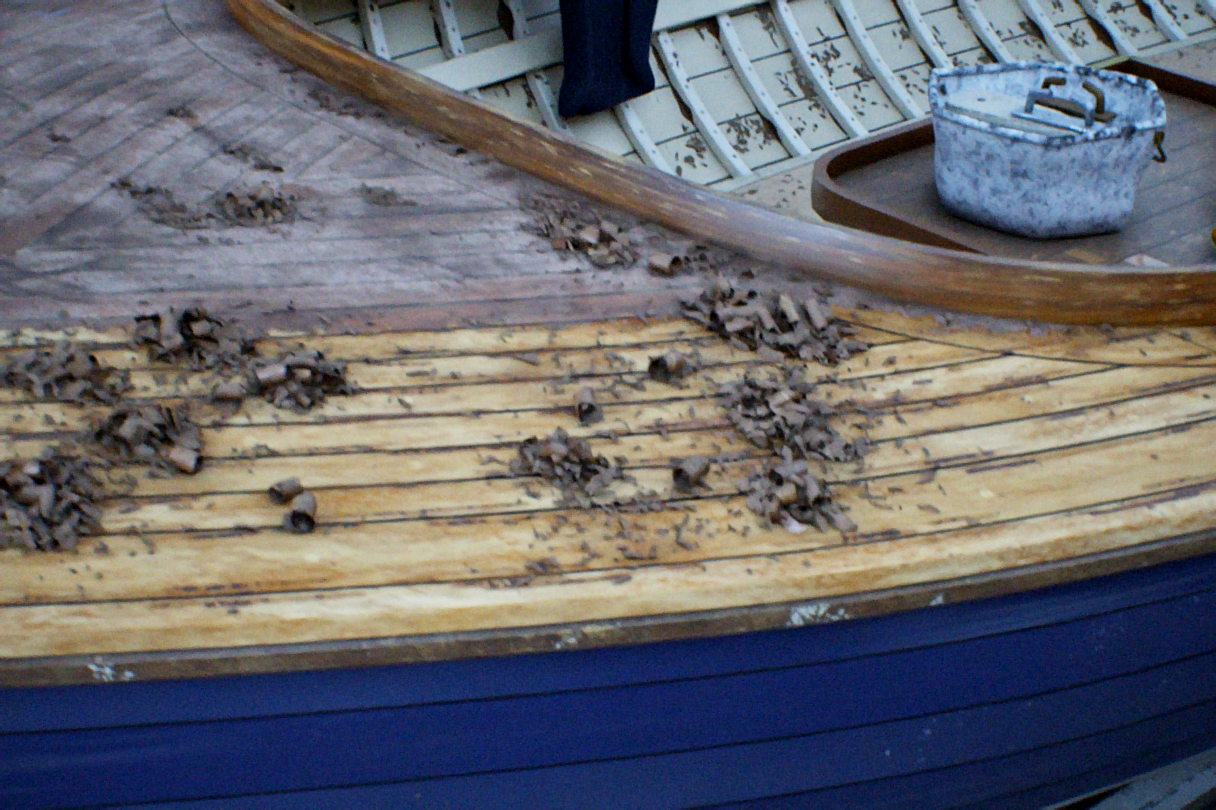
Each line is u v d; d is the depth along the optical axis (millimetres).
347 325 2088
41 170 2359
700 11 4025
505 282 2186
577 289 2185
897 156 3406
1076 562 1925
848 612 1850
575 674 1836
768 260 2268
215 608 1717
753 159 4000
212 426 1921
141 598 1718
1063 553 1914
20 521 1772
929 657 1947
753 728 1935
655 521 1862
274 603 1728
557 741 1881
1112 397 2104
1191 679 2130
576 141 2368
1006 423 2045
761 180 3917
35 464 1801
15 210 2263
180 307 2045
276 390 1969
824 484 1909
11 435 1885
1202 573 2033
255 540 1790
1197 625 2072
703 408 2015
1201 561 2024
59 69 2652
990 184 3143
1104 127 3136
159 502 1821
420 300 2141
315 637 1728
